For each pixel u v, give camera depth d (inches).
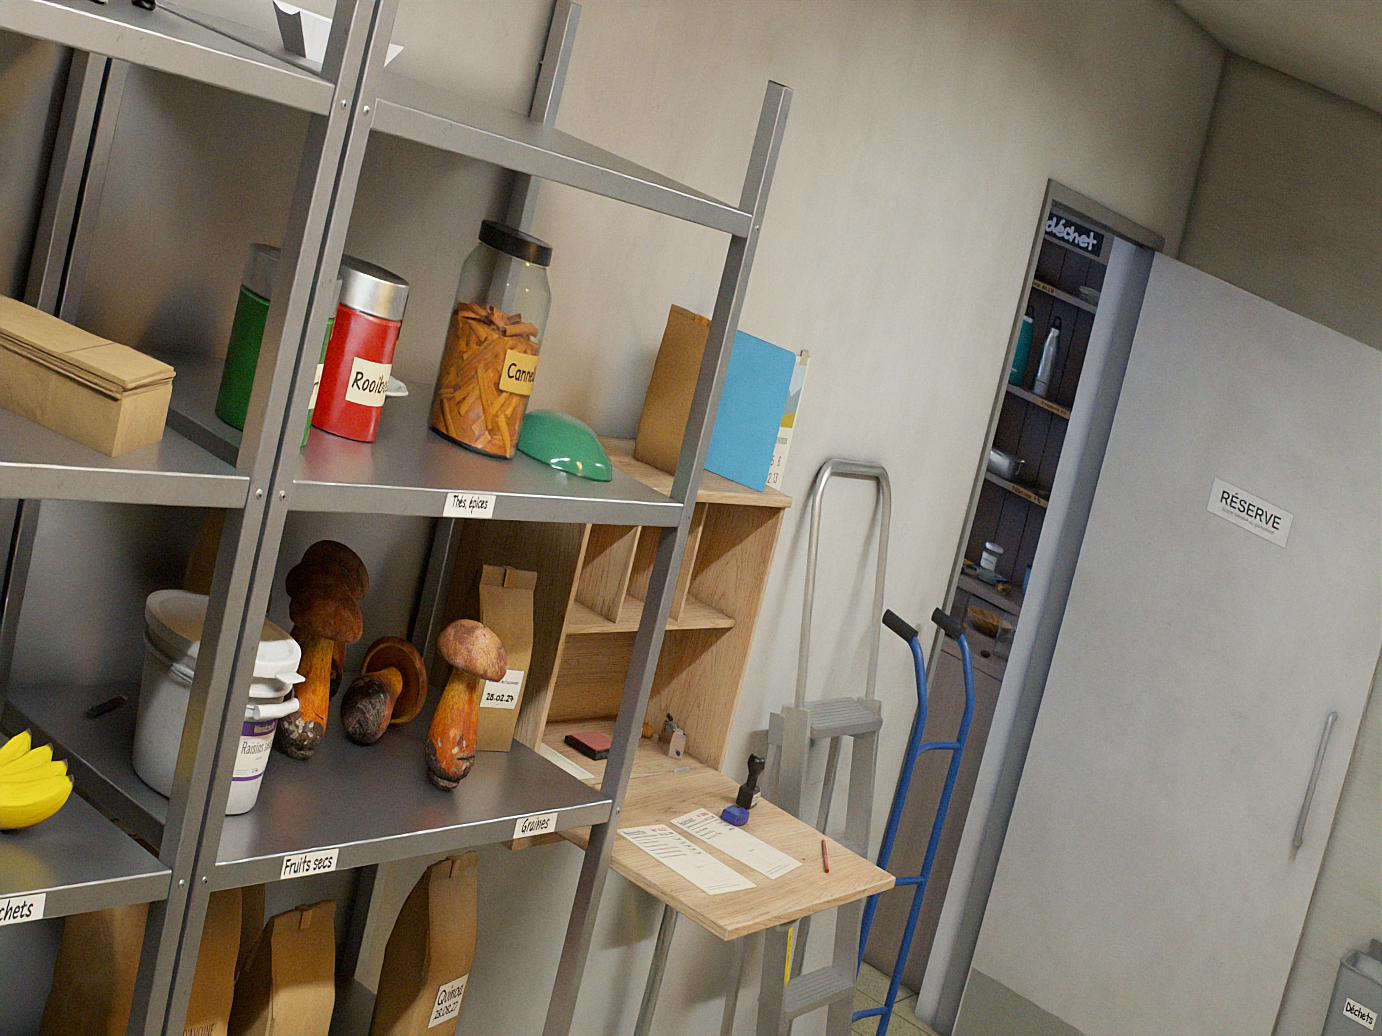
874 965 274.07
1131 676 246.05
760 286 167.83
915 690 218.43
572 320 146.43
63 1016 105.93
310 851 105.55
